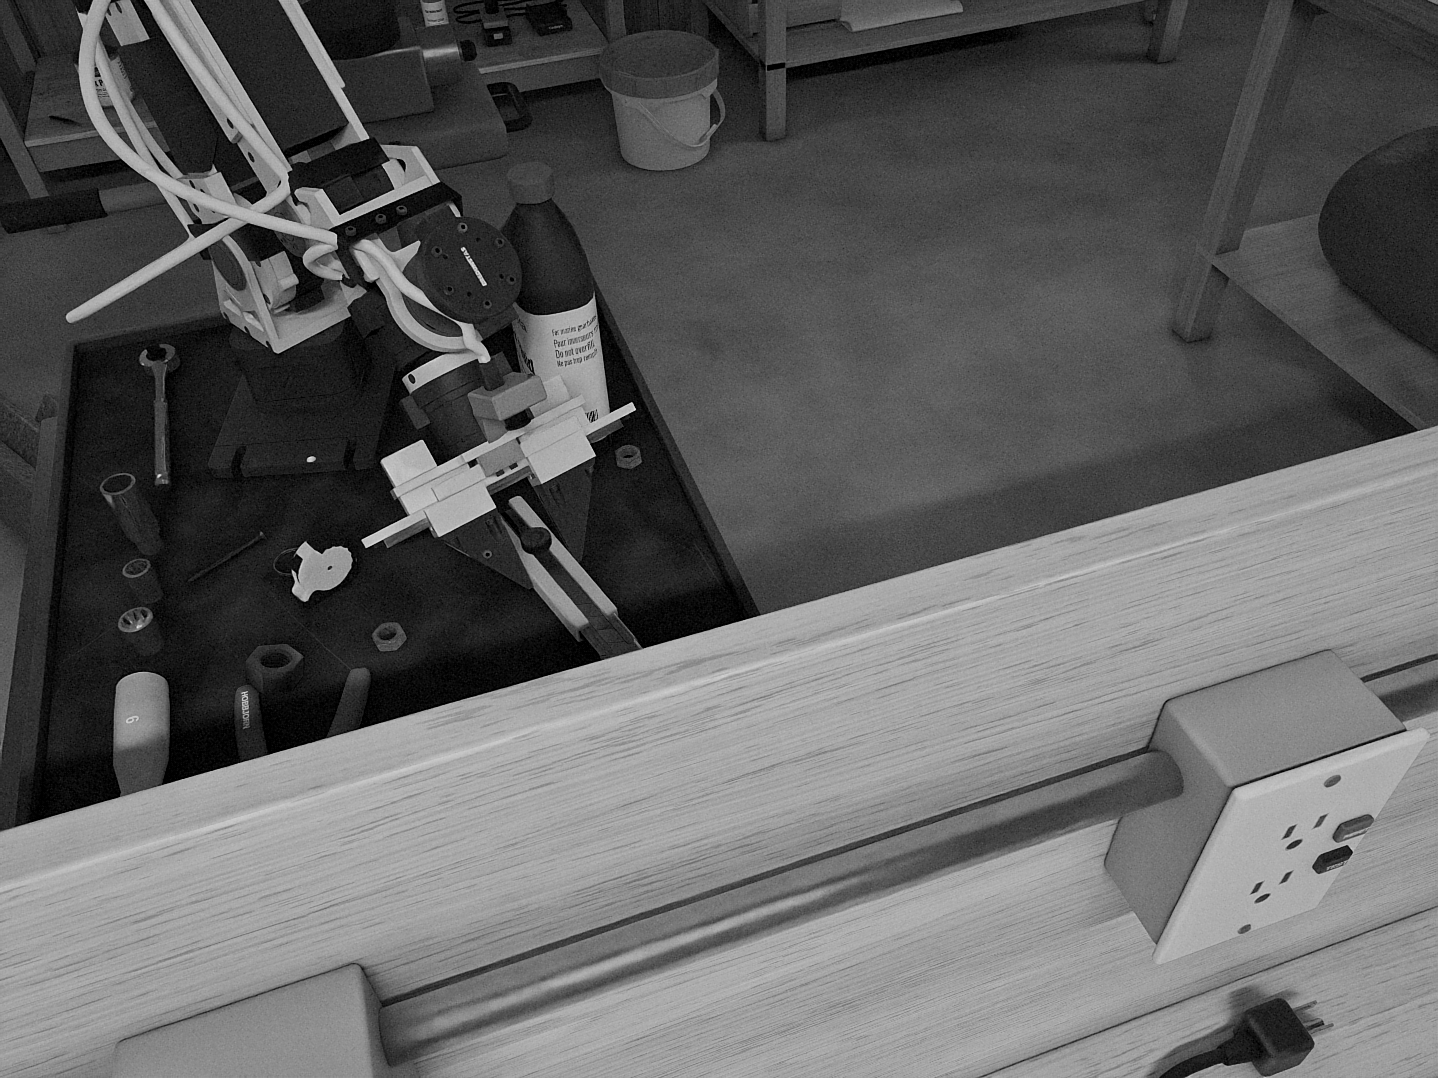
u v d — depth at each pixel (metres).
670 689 0.316
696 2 3.709
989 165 3.195
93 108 0.627
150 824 0.292
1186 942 0.453
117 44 3.385
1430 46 1.787
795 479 2.315
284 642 0.784
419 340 0.719
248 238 0.817
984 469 2.316
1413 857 0.617
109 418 0.964
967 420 2.426
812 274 2.842
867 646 0.332
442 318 0.698
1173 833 0.427
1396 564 0.400
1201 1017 0.646
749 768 0.354
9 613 2.131
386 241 3.020
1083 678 0.383
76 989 0.317
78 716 0.746
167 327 1.042
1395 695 0.430
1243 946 0.626
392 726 0.310
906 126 3.377
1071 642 0.366
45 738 0.735
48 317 2.816
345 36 1.396
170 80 0.772
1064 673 0.377
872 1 3.456
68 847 0.288
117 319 2.801
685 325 2.707
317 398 0.934
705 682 0.319
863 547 2.174
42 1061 0.334
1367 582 0.402
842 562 2.148
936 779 0.397
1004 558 0.346
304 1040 0.336
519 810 0.329
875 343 2.630
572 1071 0.456
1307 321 2.255
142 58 0.761
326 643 0.782
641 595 0.803
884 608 0.334
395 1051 0.354
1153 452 2.334
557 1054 0.442
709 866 0.386
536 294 0.794
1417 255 2.066
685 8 3.763
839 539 2.191
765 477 2.322
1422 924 0.681
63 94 3.124
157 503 0.887
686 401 2.505
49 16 3.288
